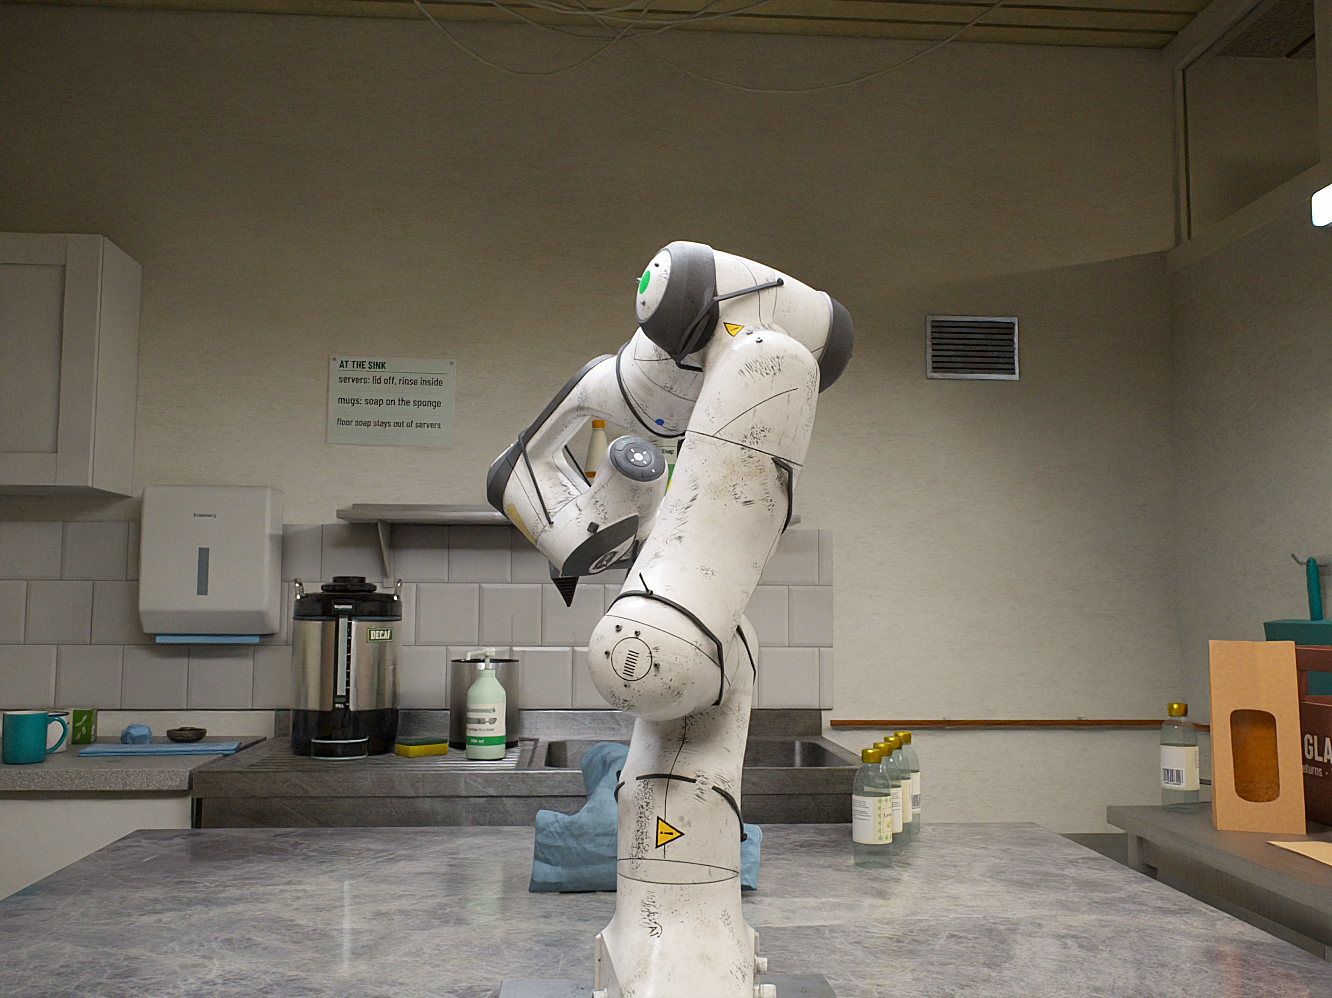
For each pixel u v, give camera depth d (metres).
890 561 3.023
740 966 1.009
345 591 2.612
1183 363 3.057
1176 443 3.088
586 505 1.415
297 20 3.029
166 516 2.771
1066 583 3.051
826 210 3.087
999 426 3.073
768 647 2.976
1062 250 3.123
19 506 2.883
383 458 2.954
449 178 3.023
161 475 2.913
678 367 1.134
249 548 2.778
